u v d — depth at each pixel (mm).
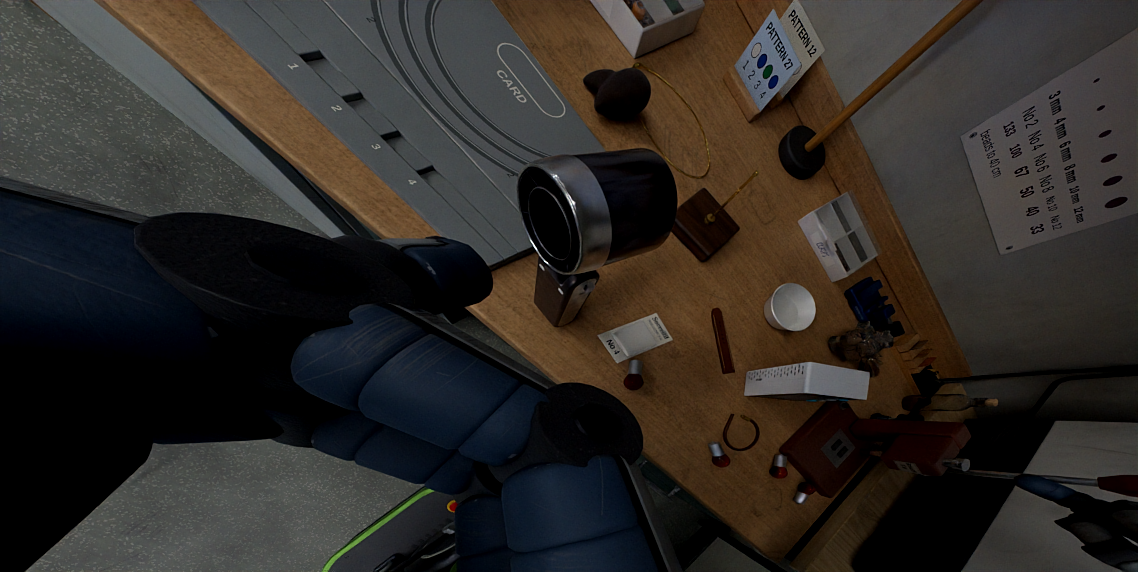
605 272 293
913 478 493
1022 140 304
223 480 748
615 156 116
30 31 603
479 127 235
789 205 378
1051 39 256
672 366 328
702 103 322
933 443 321
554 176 104
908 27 293
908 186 384
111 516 682
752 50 304
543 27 258
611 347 295
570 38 267
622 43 284
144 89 574
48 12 507
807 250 395
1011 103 292
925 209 391
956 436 318
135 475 692
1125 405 429
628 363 308
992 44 274
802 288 366
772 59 301
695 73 316
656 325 312
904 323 489
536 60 247
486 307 255
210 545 746
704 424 349
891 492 471
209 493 740
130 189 663
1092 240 329
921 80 313
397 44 212
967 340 487
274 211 752
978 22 270
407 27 214
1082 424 409
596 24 275
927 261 435
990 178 337
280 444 783
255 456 767
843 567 436
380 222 224
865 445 437
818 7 315
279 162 346
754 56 306
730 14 328
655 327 312
